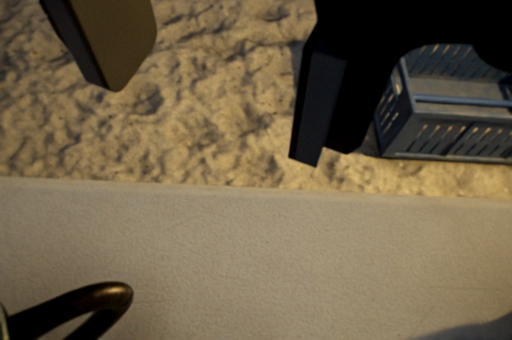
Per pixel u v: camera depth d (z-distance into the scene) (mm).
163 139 1133
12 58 1193
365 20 58
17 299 193
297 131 89
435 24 61
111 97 1177
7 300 192
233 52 1328
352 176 1161
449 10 59
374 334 207
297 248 223
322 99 77
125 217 219
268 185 1109
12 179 223
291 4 1477
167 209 224
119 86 109
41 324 119
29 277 198
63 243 208
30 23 1265
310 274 217
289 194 240
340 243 228
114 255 208
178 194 229
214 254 215
